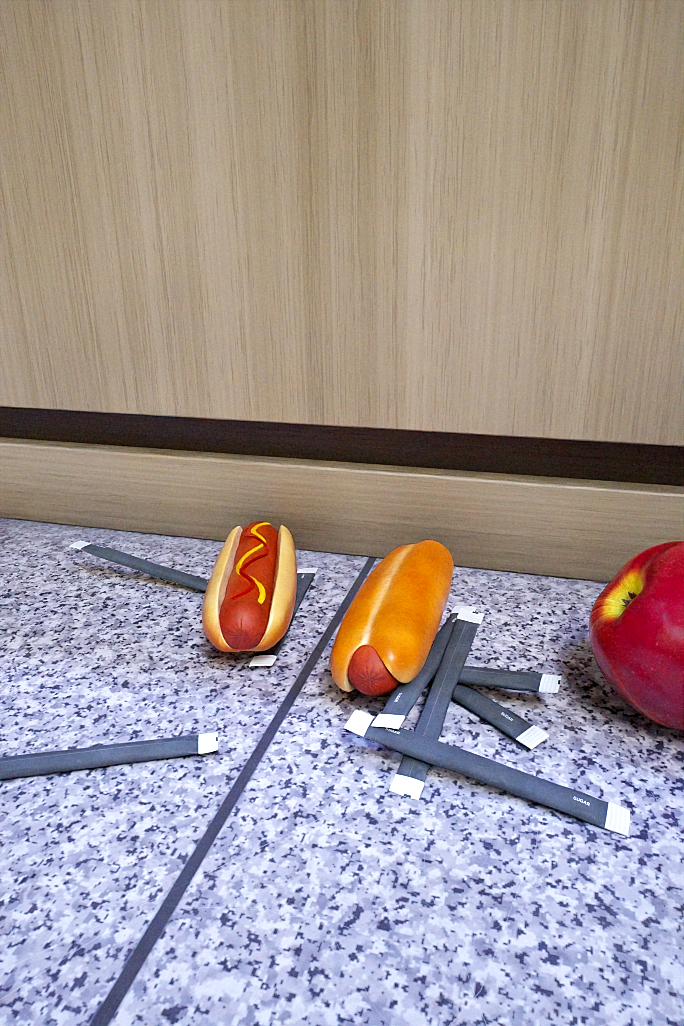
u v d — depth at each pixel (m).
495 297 0.398
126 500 0.519
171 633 0.400
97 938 0.231
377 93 0.378
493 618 0.408
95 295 0.464
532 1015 0.206
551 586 0.441
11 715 0.336
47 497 0.538
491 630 0.396
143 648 0.386
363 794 0.286
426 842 0.264
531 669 0.362
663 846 0.260
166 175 0.423
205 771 0.300
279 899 0.243
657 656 0.285
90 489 0.525
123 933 0.233
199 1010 0.210
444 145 0.378
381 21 0.365
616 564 0.437
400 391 0.431
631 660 0.293
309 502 0.479
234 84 0.395
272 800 0.284
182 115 0.409
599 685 0.349
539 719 0.326
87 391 0.491
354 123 0.386
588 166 0.363
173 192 0.426
